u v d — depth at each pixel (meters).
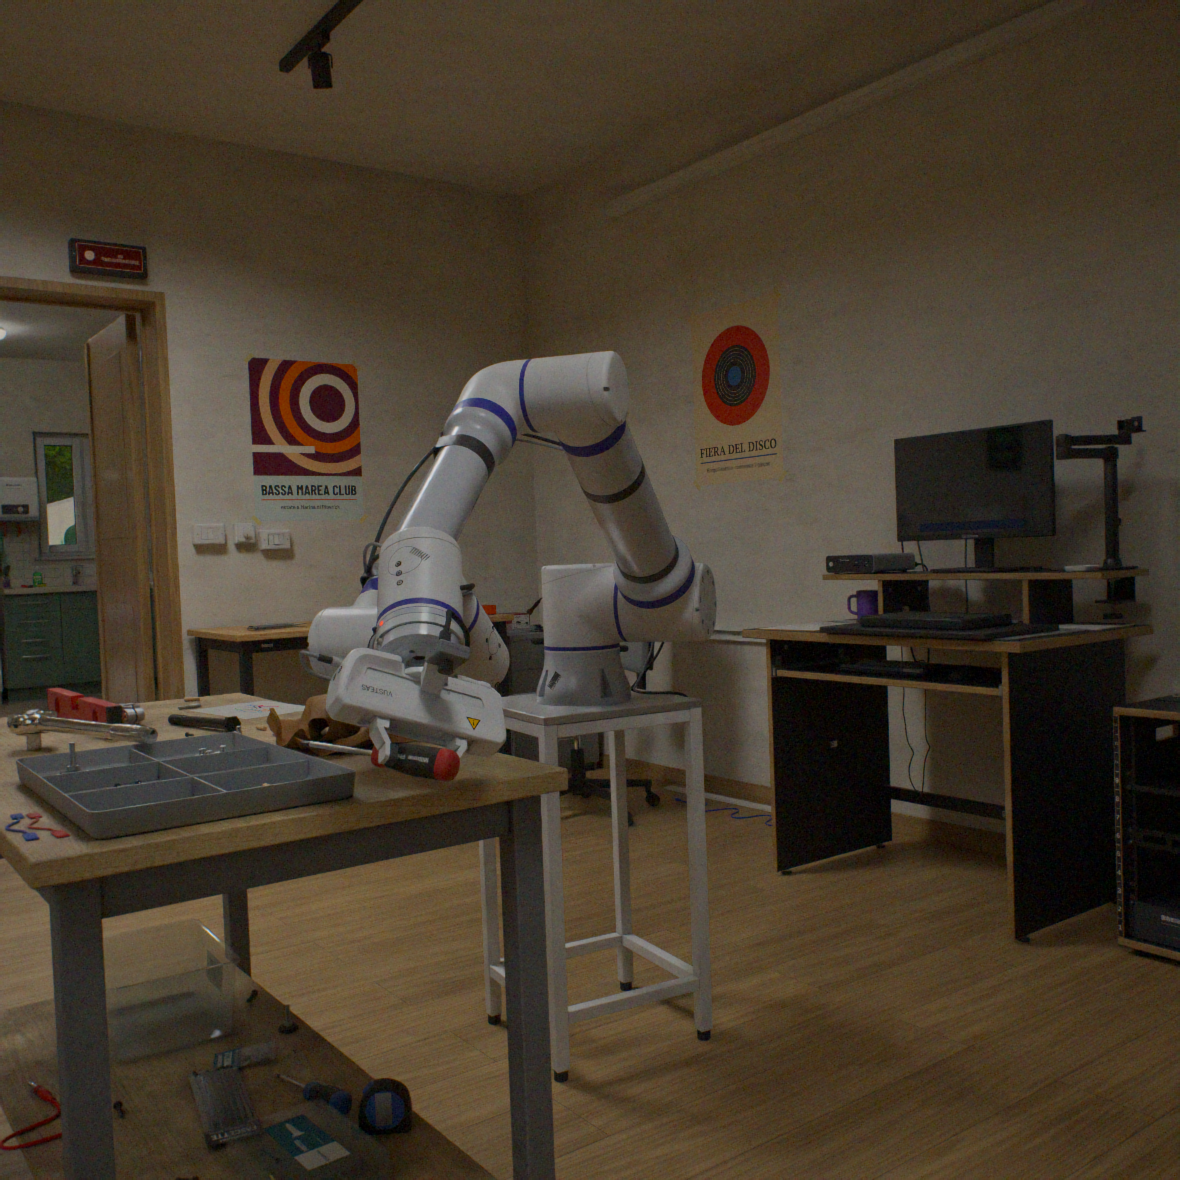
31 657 8.952
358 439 5.141
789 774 3.504
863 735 3.705
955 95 3.618
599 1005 2.215
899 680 3.073
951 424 3.693
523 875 1.385
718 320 4.556
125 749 1.513
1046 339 3.407
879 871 3.493
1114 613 3.106
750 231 4.387
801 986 2.607
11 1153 1.990
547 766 1.409
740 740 4.578
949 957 2.753
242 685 4.221
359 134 4.760
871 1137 1.934
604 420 1.799
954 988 2.562
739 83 4.384
